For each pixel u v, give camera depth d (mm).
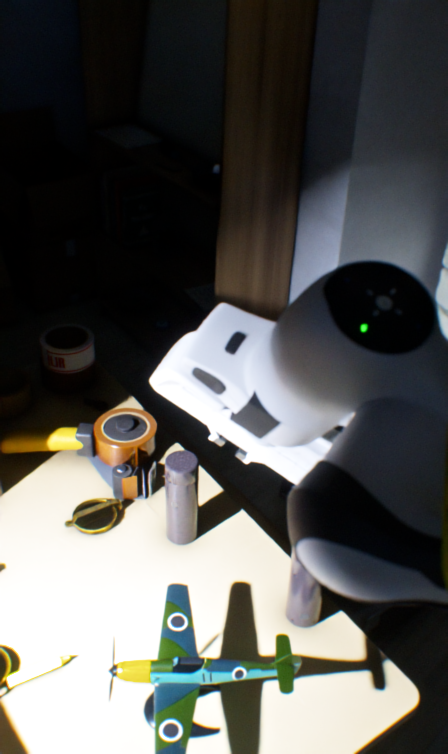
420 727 1722
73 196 2879
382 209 2305
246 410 576
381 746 1683
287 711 959
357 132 2037
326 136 2123
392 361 463
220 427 693
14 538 1170
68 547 1160
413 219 2474
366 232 2295
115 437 1291
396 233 2432
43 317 3064
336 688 987
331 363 479
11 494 1246
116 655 1014
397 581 454
